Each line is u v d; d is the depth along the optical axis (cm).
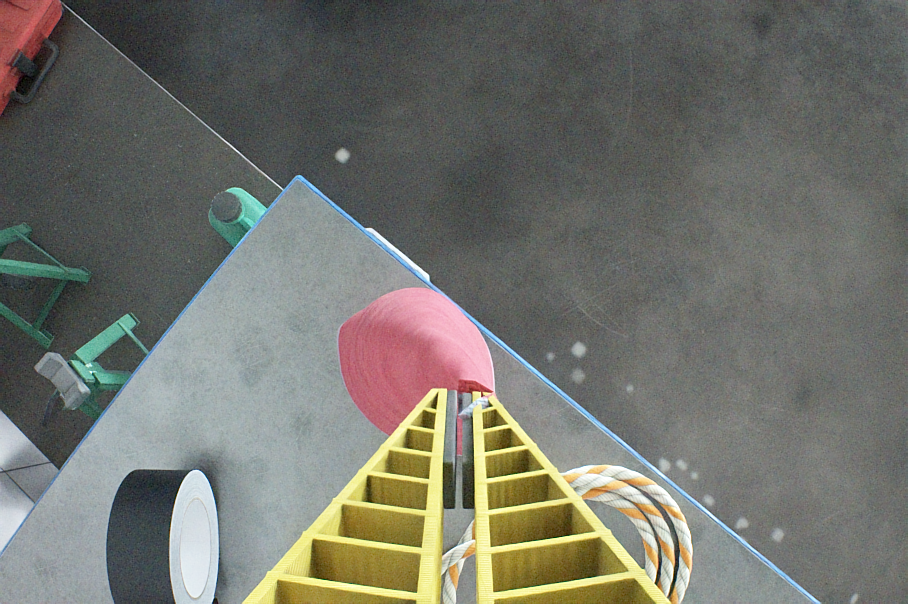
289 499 60.5
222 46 154.8
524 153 156.3
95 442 59.9
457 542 61.0
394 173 154.1
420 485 10.4
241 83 154.2
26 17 123.9
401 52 157.1
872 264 159.1
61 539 58.7
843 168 161.1
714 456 152.1
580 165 156.8
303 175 152.9
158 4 155.0
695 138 159.3
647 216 156.6
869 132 162.6
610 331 153.5
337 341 59.5
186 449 60.4
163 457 60.2
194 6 155.4
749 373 154.4
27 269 111.8
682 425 152.3
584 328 153.2
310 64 155.5
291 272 62.5
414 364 21.4
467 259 153.2
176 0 155.3
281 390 61.4
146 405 60.5
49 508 58.9
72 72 130.8
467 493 11.6
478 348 45.9
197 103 153.1
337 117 154.6
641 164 157.8
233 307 61.9
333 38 156.5
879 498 153.4
